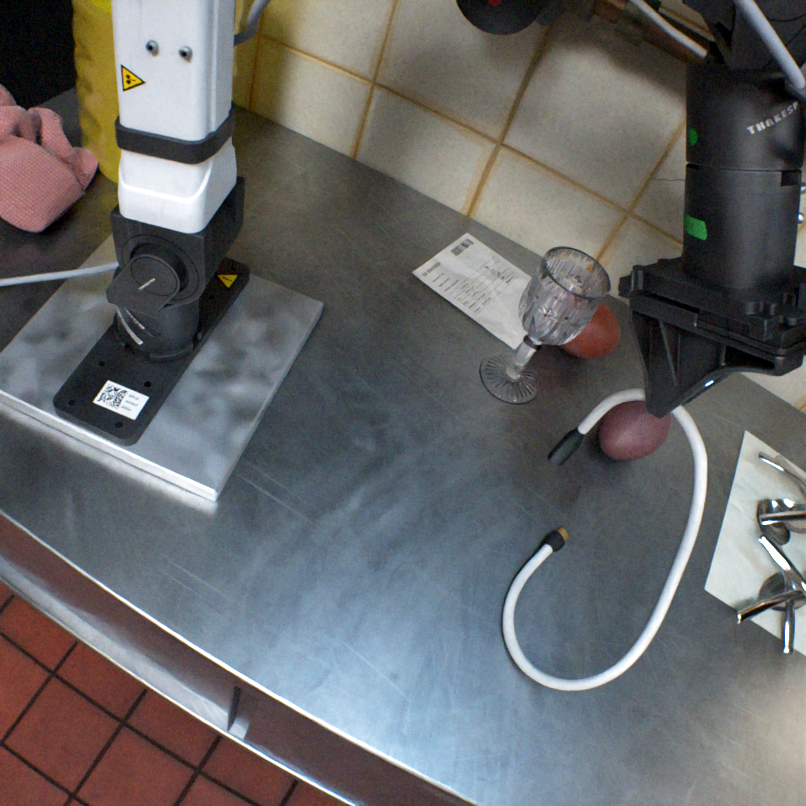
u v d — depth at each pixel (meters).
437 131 0.670
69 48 0.796
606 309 0.589
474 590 0.459
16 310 0.491
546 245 0.711
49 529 0.401
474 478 0.515
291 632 0.408
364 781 0.682
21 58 0.847
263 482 0.465
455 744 0.391
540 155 0.638
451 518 0.488
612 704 0.431
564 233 0.690
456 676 0.418
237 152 0.680
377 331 0.578
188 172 0.332
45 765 0.954
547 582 0.477
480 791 0.376
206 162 0.336
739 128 0.250
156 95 0.299
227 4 0.279
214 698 0.873
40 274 0.480
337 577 0.438
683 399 0.351
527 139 0.632
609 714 0.426
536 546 0.493
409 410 0.537
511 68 0.585
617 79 0.548
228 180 0.378
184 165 0.330
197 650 0.386
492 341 0.608
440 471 0.510
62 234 0.550
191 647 0.386
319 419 0.509
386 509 0.479
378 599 0.437
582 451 0.560
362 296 0.599
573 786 0.390
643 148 0.583
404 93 0.654
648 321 0.354
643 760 0.411
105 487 0.429
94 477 0.431
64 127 0.639
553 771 0.393
